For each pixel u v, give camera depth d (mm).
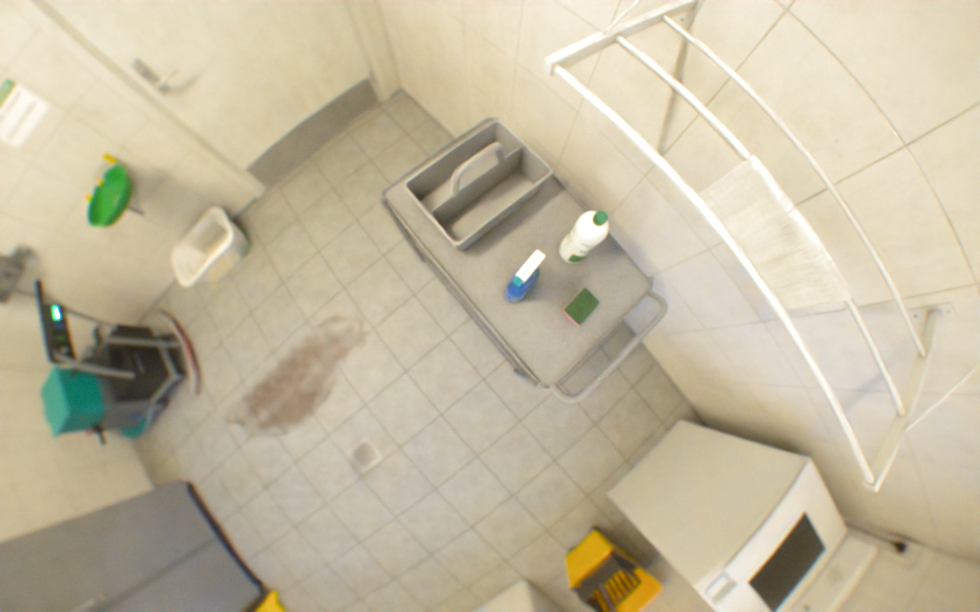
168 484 1296
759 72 417
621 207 1095
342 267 1768
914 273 338
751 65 421
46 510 692
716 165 650
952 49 131
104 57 609
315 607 1379
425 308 1736
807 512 697
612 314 915
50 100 527
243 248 1720
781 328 757
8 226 600
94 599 525
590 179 1134
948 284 278
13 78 362
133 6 568
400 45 1519
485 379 1672
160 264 1540
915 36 166
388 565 1463
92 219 846
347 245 1792
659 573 1374
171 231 1461
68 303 1079
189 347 1657
